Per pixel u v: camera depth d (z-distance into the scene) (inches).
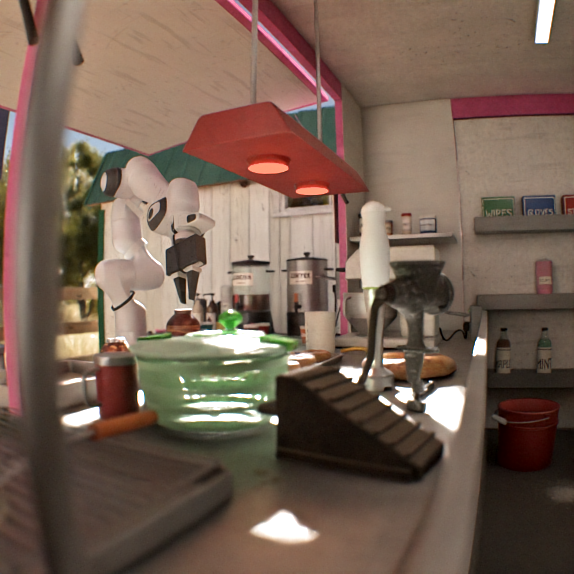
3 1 39.09
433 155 87.69
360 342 61.45
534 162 80.41
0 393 26.48
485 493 55.49
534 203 77.04
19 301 6.78
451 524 6.51
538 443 60.27
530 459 60.55
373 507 15.27
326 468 19.37
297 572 11.22
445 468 9.01
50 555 6.70
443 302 28.52
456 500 7.38
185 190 48.52
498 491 55.52
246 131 33.09
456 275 86.04
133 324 60.31
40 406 6.79
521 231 78.88
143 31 51.95
